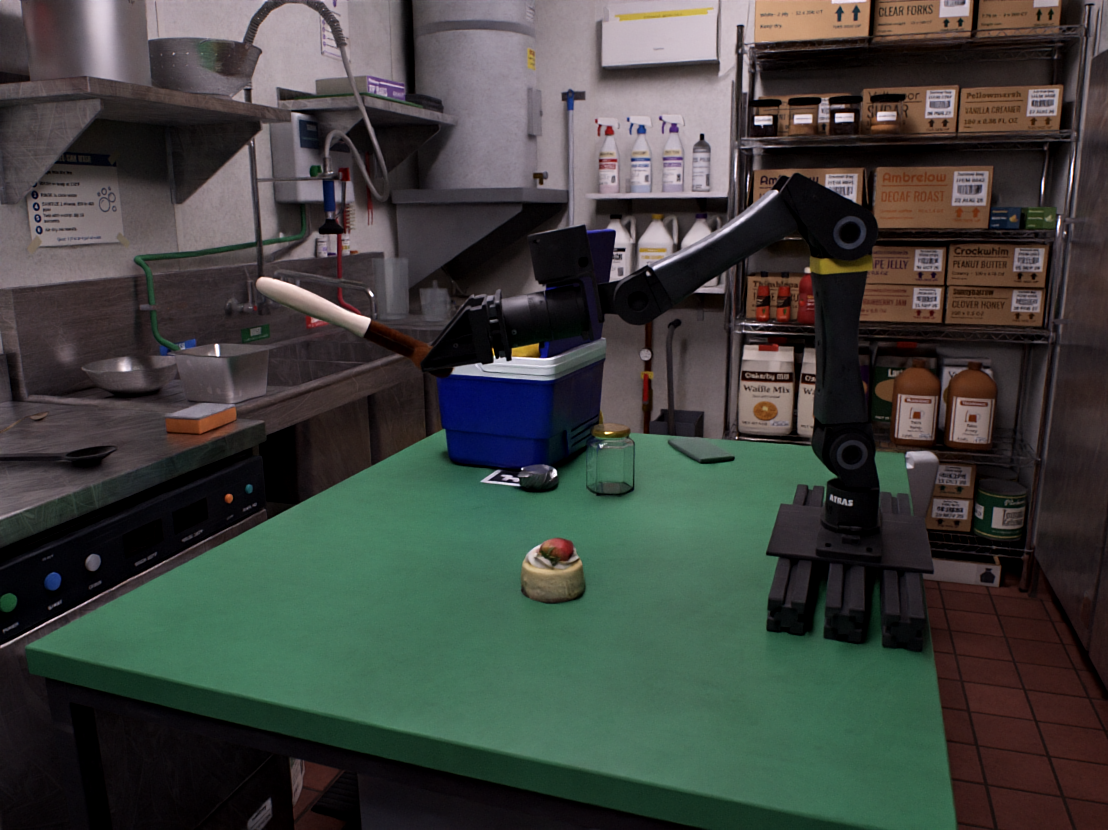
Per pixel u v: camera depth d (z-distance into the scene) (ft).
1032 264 9.322
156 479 4.408
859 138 9.487
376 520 4.342
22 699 3.691
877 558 3.347
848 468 3.476
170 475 4.502
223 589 3.552
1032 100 9.053
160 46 6.224
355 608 3.372
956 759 6.697
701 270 3.366
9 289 5.731
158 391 6.258
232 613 3.336
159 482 4.429
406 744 2.571
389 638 3.130
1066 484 8.232
